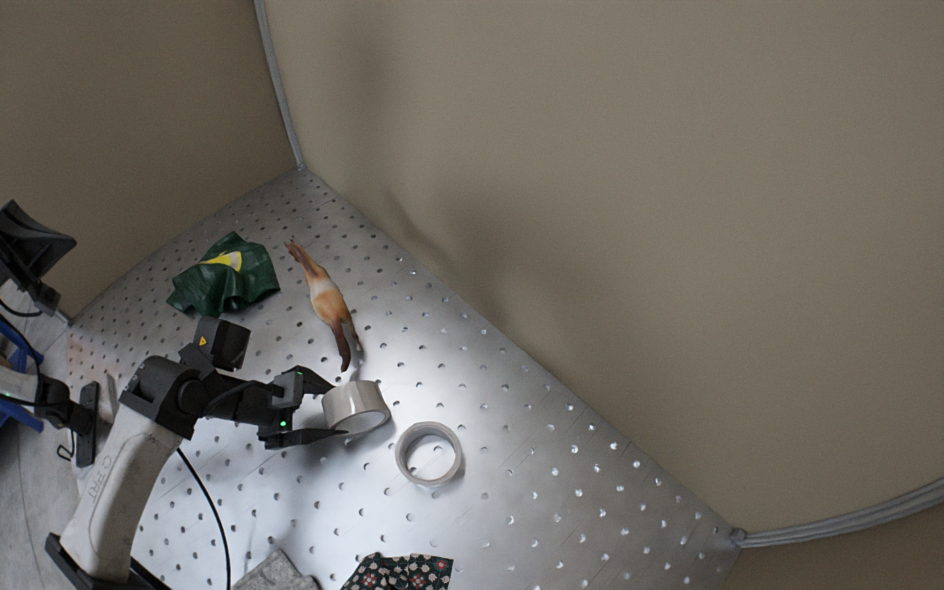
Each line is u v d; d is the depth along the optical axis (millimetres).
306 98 667
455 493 438
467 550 386
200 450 438
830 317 166
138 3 323
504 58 275
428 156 464
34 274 186
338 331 482
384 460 464
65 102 319
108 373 496
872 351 137
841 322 158
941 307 72
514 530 404
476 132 367
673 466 424
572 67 235
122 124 478
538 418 510
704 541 364
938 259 69
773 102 136
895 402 120
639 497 424
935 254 70
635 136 234
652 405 397
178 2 397
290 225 783
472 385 544
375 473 451
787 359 214
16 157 262
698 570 335
